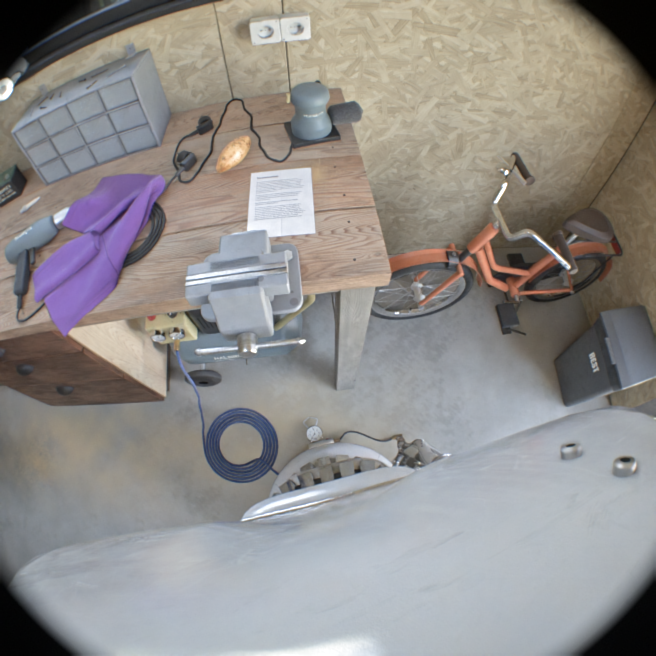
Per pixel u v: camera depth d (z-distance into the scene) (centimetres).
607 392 109.1
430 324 157.3
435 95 90.8
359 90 88.9
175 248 66.4
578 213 101.1
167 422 142.1
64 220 66.0
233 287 48.4
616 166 114.1
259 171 73.6
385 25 68.4
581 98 83.7
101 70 61.3
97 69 62.2
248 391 147.3
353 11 64.3
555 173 121.3
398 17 65.9
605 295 140.6
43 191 77.4
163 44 64.1
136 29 57.0
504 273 139.9
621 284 127.4
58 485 128.5
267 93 86.6
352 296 75.2
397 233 156.4
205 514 127.9
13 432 136.8
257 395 146.6
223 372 150.4
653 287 105.8
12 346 74.8
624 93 75.5
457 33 69.4
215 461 135.4
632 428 7.7
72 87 59.8
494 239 165.7
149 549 8.9
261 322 51.8
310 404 145.1
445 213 145.6
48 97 60.2
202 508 128.8
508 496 6.9
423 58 78.3
